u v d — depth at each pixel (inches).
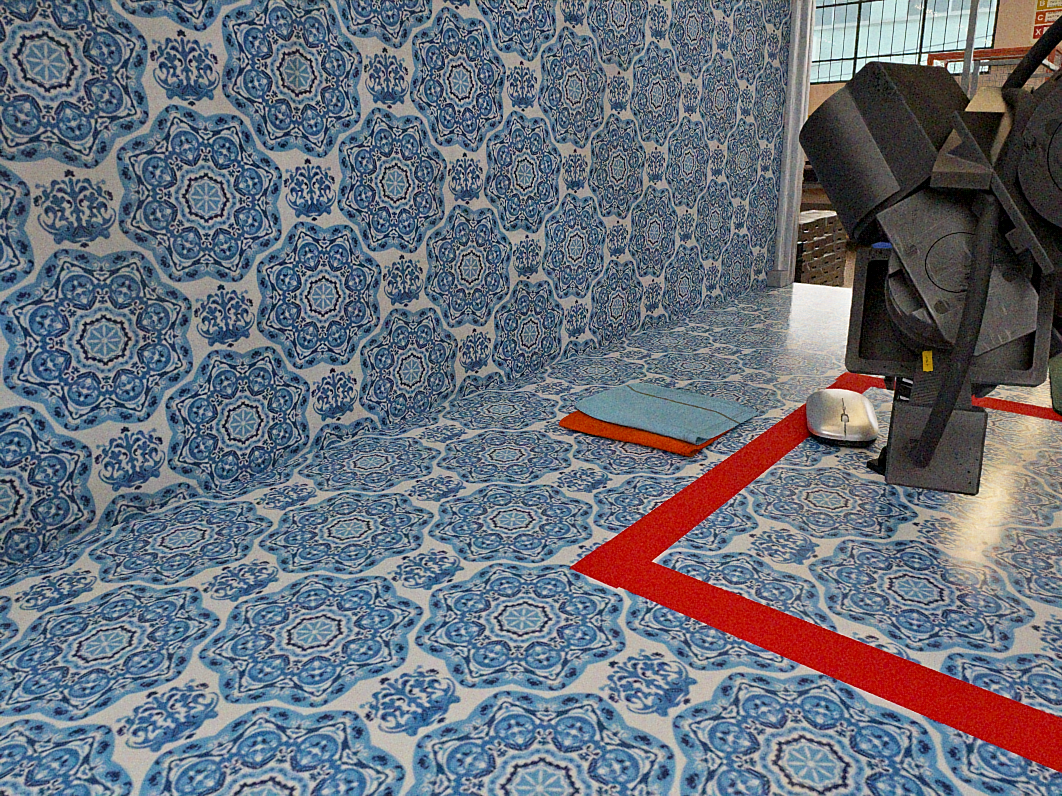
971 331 10.74
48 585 17.37
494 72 27.77
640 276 38.46
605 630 15.25
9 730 12.83
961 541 18.09
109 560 18.43
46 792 11.52
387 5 23.60
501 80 28.13
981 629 14.79
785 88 47.57
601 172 34.13
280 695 13.63
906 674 13.61
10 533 18.19
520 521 19.86
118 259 18.94
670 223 39.74
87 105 17.66
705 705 13.09
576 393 30.03
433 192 26.66
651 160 37.14
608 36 32.57
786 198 49.92
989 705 12.75
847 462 22.81
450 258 27.94
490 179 28.73
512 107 28.87
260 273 22.11
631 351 35.89
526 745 12.33
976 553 17.53
